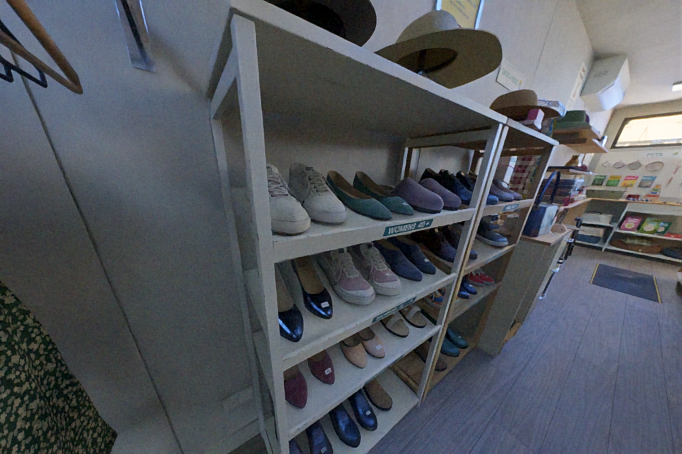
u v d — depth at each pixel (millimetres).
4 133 358
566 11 1392
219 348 726
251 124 250
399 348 783
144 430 667
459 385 1221
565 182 1534
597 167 3764
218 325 696
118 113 424
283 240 323
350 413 1001
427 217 540
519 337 1603
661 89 2722
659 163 3266
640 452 943
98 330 518
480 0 894
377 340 765
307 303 554
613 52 1968
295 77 351
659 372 1343
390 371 1221
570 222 2932
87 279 477
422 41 467
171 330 616
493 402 1135
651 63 2132
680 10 1466
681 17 1528
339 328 522
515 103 905
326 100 458
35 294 439
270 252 318
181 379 683
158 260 543
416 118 582
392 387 1129
